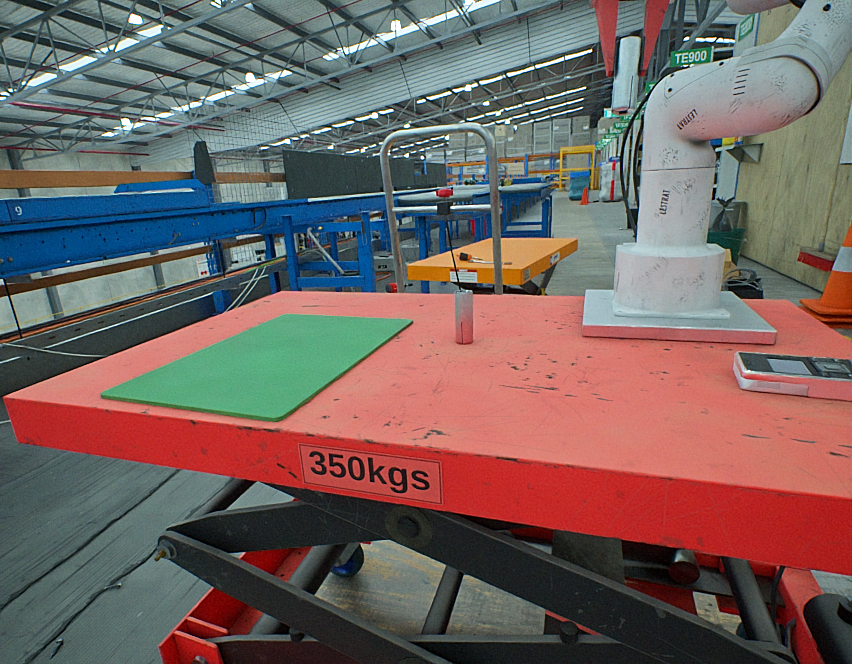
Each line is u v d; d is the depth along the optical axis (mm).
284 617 595
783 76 476
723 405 417
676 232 599
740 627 853
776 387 430
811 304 2683
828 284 2618
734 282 2745
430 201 3130
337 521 544
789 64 473
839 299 2569
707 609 971
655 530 340
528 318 708
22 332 1747
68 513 1373
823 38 471
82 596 1082
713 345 559
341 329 690
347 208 3983
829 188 3192
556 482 352
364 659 572
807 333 581
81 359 2630
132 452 488
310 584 766
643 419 401
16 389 2323
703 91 532
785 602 757
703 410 410
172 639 692
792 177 3730
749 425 383
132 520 1329
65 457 1684
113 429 487
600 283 3913
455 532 476
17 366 2323
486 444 377
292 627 596
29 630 1003
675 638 435
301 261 3350
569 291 3702
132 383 531
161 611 1035
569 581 452
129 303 2168
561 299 806
